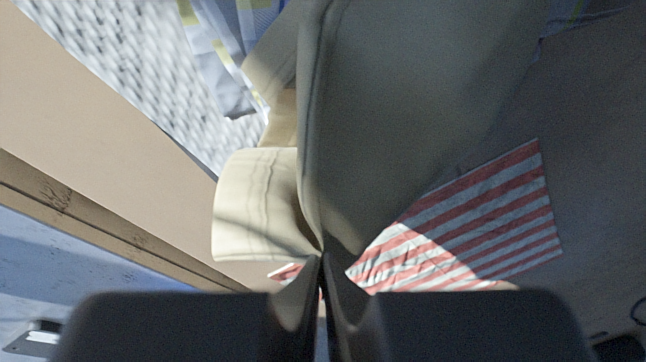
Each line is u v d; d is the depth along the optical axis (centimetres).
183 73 20.3
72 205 29.5
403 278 44.3
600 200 39.7
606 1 18.7
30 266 29.9
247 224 15.0
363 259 39.4
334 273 11.6
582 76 26.0
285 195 16.7
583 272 55.1
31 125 21.1
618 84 27.2
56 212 27.8
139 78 20.0
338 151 16.9
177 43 19.0
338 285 10.4
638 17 23.0
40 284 32.0
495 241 41.5
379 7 16.4
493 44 17.1
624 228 46.2
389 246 38.2
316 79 16.5
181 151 24.6
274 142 22.4
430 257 41.8
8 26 17.1
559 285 57.3
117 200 26.8
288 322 7.4
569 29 19.6
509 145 30.1
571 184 36.2
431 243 39.3
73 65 19.1
